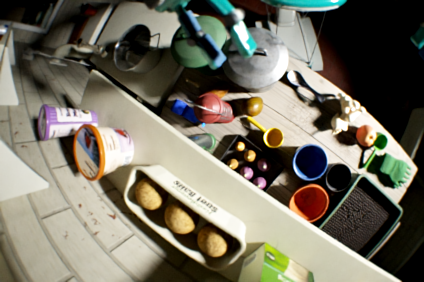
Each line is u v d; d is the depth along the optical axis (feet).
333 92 1.789
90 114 1.104
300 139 1.992
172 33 2.481
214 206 0.870
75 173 1.001
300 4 1.605
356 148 1.753
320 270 0.754
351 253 0.697
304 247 0.782
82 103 1.233
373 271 0.619
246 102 1.911
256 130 2.154
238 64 1.503
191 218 0.804
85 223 0.756
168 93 2.731
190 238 0.908
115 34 2.902
